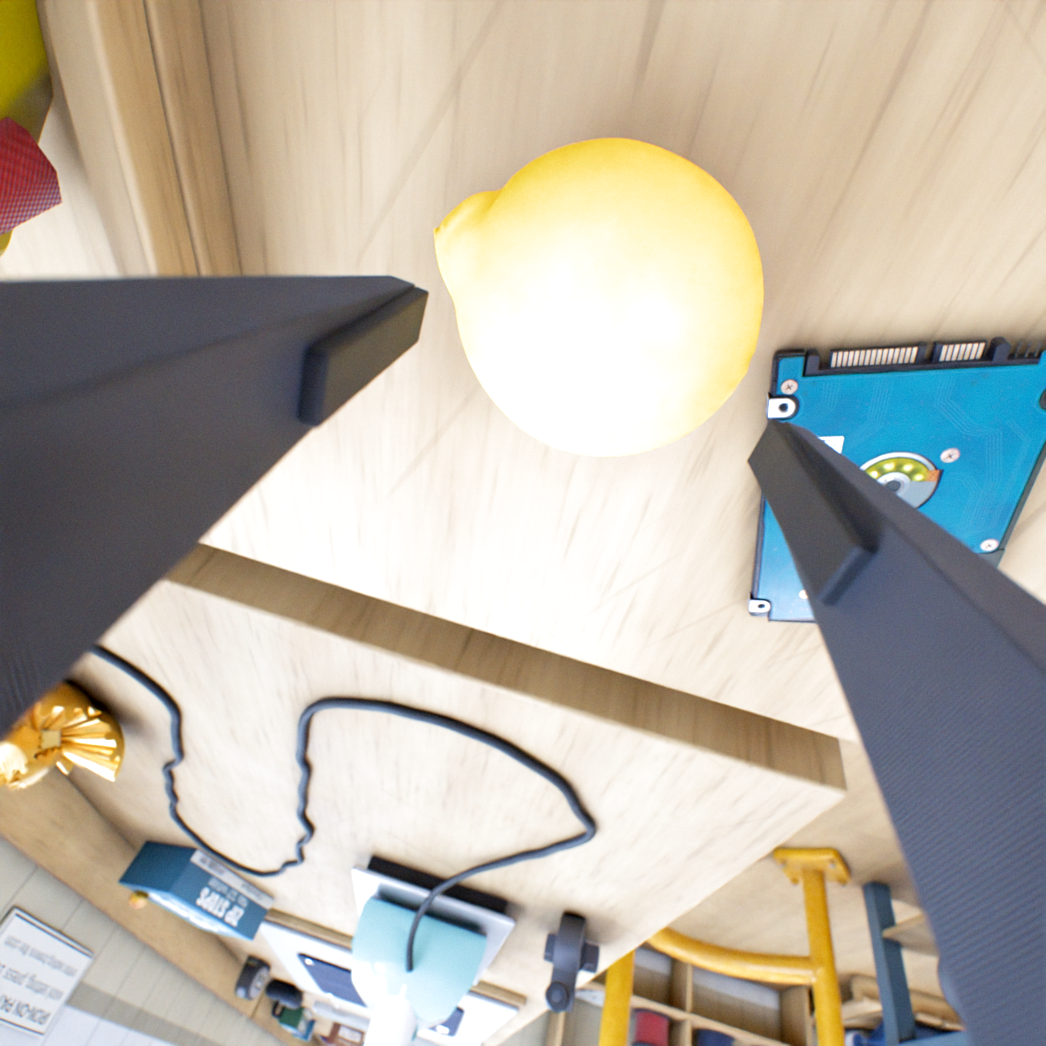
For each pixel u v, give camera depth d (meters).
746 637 0.221
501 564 0.227
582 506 0.199
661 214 0.093
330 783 0.424
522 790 0.354
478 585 0.238
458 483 0.205
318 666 0.314
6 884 0.577
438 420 0.190
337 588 0.313
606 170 0.095
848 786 1.790
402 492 0.215
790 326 0.145
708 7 0.111
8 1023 0.612
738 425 0.166
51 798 0.583
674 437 0.118
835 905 2.374
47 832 0.590
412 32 0.124
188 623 0.319
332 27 0.127
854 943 2.591
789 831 0.310
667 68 0.118
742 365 0.113
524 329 0.100
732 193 0.130
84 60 0.112
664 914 0.438
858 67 0.111
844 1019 3.013
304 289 0.052
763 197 0.129
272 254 0.166
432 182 0.143
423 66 0.128
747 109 0.119
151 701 0.406
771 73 0.115
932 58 0.108
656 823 0.340
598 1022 3.087
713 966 2.023
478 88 0.128
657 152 0.099
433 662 0.290
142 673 0.376
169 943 0.926
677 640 0.231
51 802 0.585
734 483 0.179
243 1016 1.486
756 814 0.306
